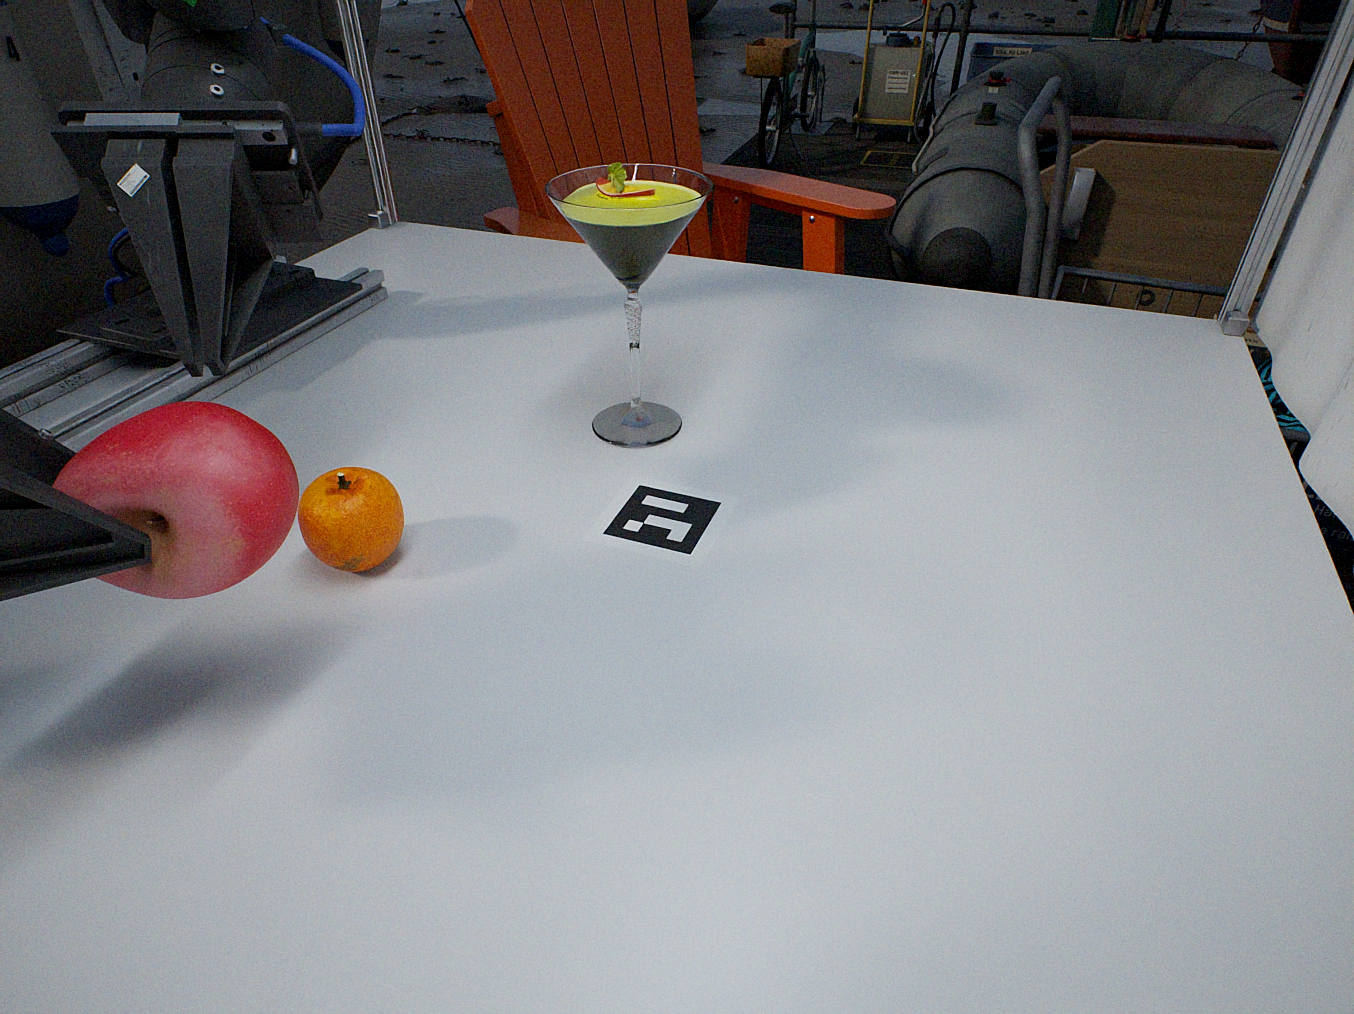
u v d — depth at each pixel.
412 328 0.846
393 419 0.696
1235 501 0.591
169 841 0.383
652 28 1.615
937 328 0.835
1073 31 4.747
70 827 0.389
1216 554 0.544
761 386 0.738
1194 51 3.191
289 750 0.424
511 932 0.348
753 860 0.373
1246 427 0.674
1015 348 0.796
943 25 4.941
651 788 0.404
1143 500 0.593
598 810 0.394
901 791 0.401
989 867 0.369
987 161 2.076
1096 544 0.553
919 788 0.402
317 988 0.330
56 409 0.715
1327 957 0.337
